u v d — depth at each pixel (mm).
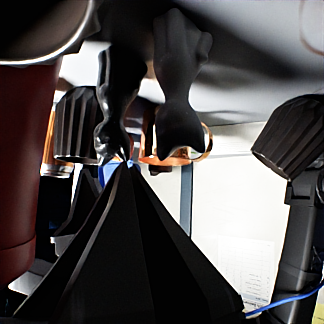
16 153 78
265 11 116
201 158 257
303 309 216
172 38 118
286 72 182
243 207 673
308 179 265
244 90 226
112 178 95
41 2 51
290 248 260
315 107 193
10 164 75
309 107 196
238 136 414
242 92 231
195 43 129
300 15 115
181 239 70
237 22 129
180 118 110
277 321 226
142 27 139
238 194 693
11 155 76
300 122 197
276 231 589
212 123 347
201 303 50
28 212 87
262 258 598
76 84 225
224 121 334
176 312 55
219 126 357
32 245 90
